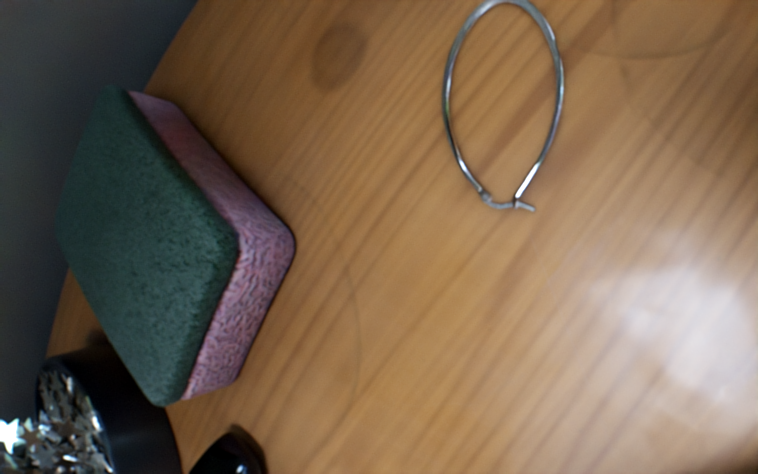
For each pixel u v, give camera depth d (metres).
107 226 0.098
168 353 0.093
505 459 0.115
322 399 0.120
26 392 0.133
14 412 0.125
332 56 0.131
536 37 0.126
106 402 0.103
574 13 0.126
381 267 0.123
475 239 0.122
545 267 0.120
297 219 0.126
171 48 0.139
